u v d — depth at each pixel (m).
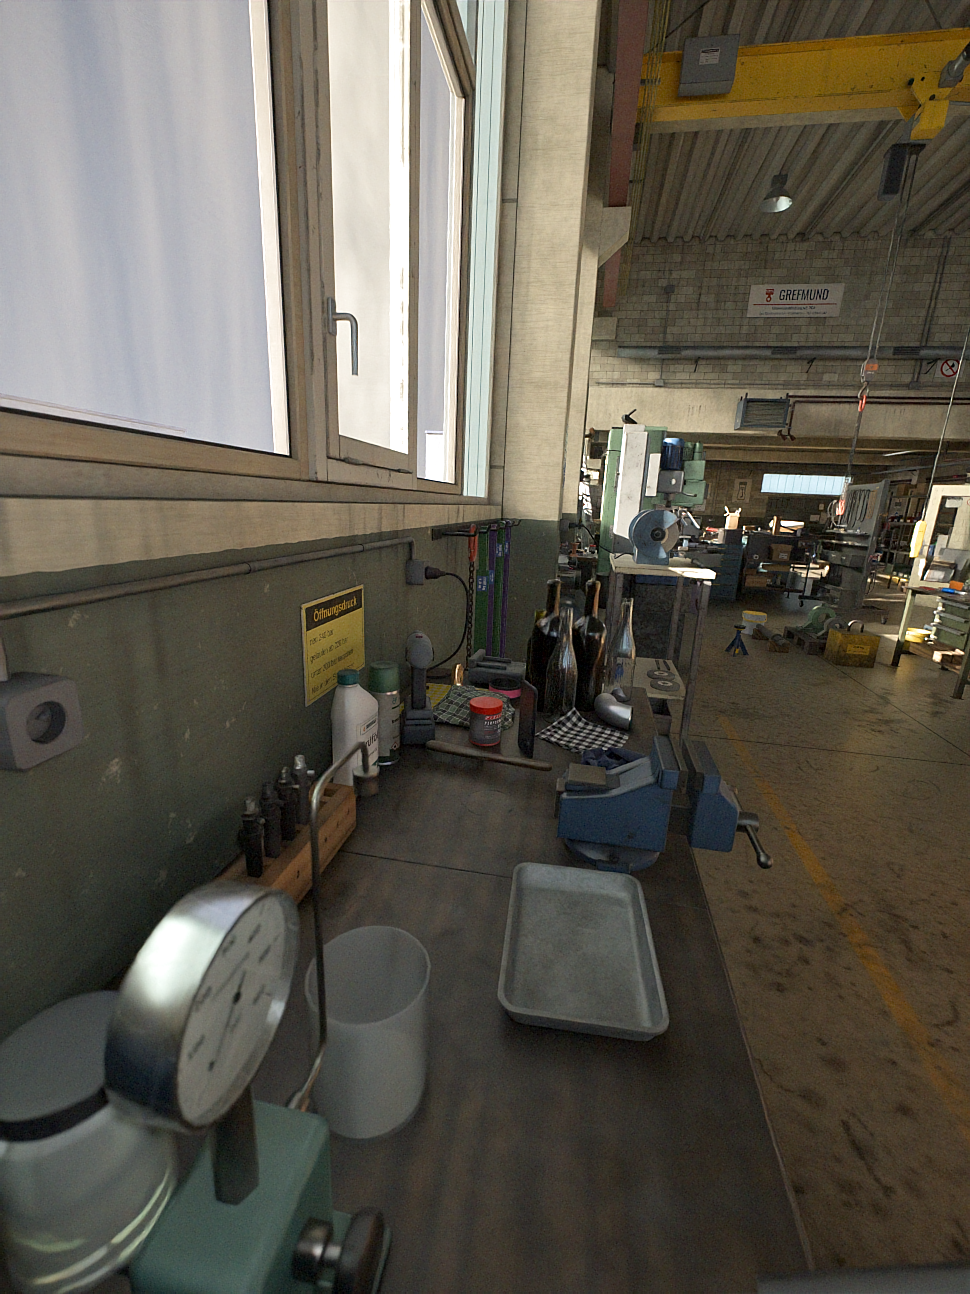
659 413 10.294
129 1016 0.224
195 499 0.873
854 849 2.450
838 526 8.601
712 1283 0.398
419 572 1.659
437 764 1.159
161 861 0.756
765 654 5.807
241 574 0.874
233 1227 0.285
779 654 5.834
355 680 0.972
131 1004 0.226
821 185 7.853
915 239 8.980
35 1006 0.589
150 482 0.779
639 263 9.743
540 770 1.095
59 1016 0.284
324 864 0.817
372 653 1.459
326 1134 0.335
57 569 0.569
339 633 1.238
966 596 4.898
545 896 0.780
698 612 2.621
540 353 3.072
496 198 2.881
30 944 0.577
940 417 9.535
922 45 4.658
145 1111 0.225
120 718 0.666
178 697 0.760
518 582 3.423
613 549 4.709
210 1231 0.283
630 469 4.520
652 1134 0.491
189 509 0.748
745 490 20.190
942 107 4.561
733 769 3.163
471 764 1.149
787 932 1.943
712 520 20.610
